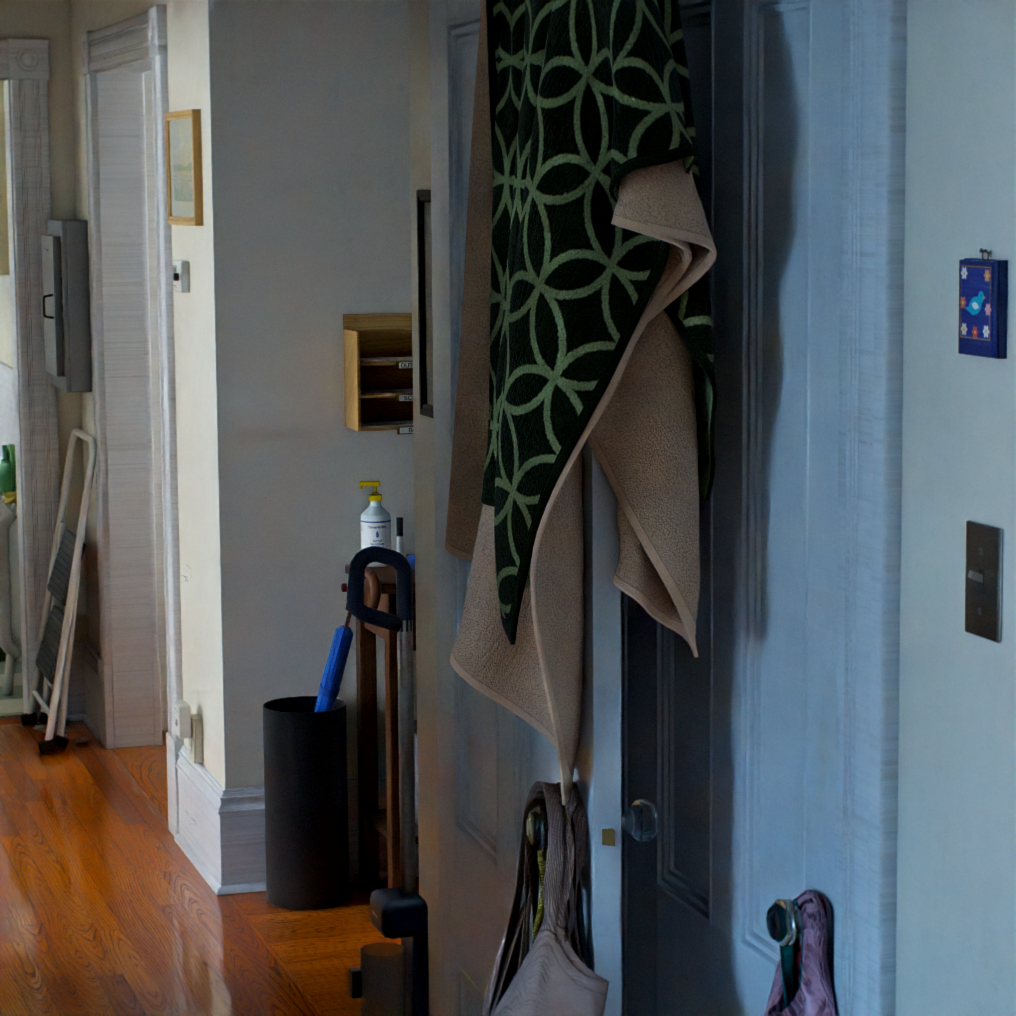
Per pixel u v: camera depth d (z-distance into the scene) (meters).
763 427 3.092
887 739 2.746
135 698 7.903
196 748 6.521
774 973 3.106
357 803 6.370
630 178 2.862
